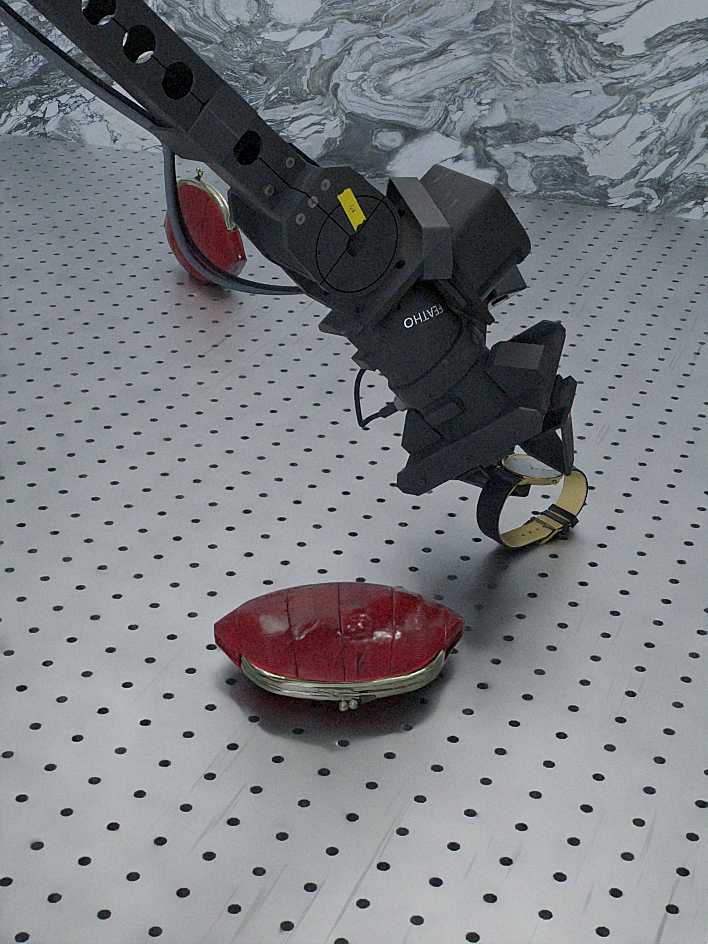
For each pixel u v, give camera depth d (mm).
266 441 1021
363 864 636
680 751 710
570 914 610
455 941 595
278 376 1127
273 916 607
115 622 808
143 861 636
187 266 1325
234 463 989
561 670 772
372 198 747
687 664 778
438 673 742
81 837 649
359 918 606
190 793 677
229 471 978
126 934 597
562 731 724
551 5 1482
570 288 1320
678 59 1457
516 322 1240
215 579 851
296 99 1640
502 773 693
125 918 605
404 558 876
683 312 1267
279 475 974
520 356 824
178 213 768
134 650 784
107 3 667
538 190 1575
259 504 936
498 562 873
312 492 952
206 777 692
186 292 1297
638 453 1011
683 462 999
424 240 784
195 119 685
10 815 662
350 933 599
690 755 708
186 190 1301
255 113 702
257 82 1649
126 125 1742
